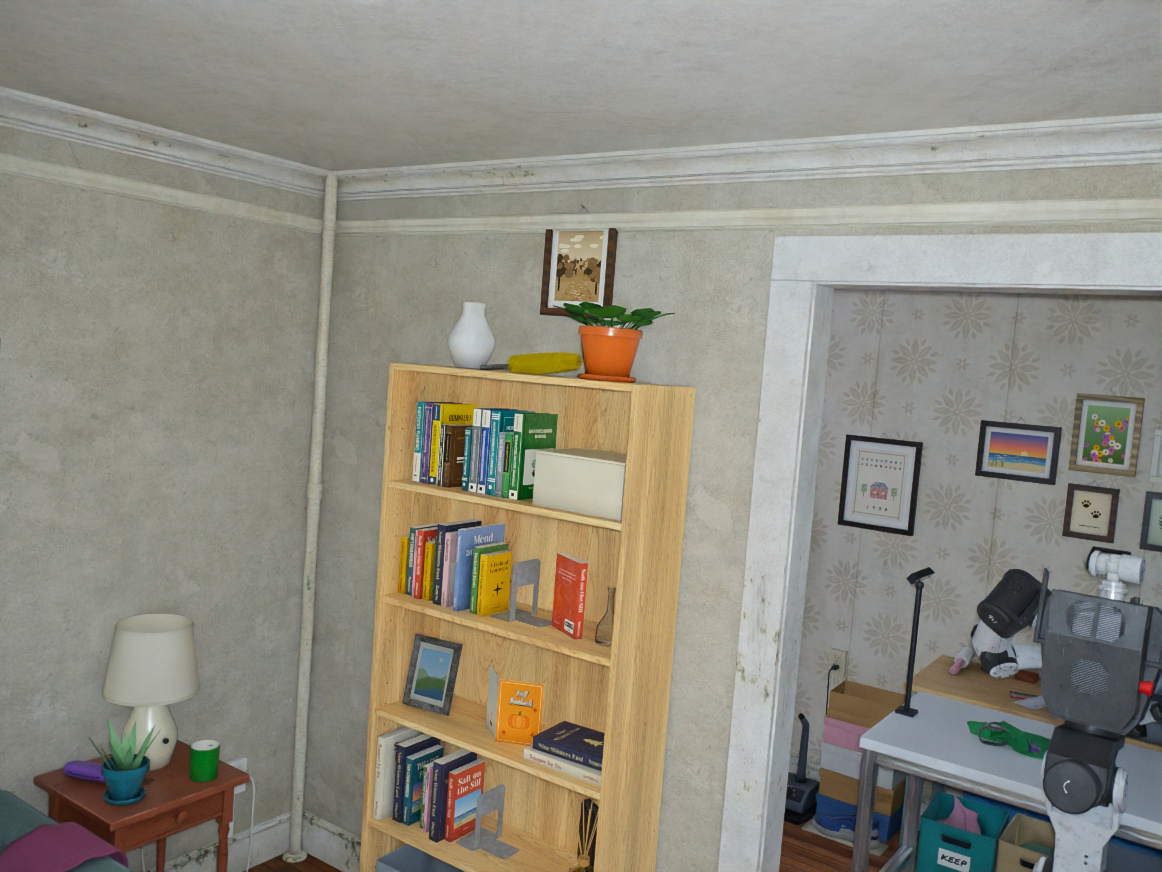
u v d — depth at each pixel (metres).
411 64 1.990
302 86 2.229
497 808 2.866
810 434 2.492
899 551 4.132
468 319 2.798
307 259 3.359
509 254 2.974
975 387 3.944
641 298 2.710
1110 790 2.264
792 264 2.436
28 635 2.719
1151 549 3.587
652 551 2.499
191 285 3.012
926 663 4.077
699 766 2.636
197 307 3.037
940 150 2.225
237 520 3.240
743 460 2.543
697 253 2.607
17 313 2.605
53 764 2.817
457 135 2.613
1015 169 2.151
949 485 4.010
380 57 1.958
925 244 2.250
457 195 3.089
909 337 4.090
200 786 2.746
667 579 2.580
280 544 3.394
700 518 2.619
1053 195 2.112
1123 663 2.184
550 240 2.863
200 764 2.759
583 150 2.681
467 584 2.792
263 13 1.745
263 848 3.455
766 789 2.520
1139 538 3.624
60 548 2.767
